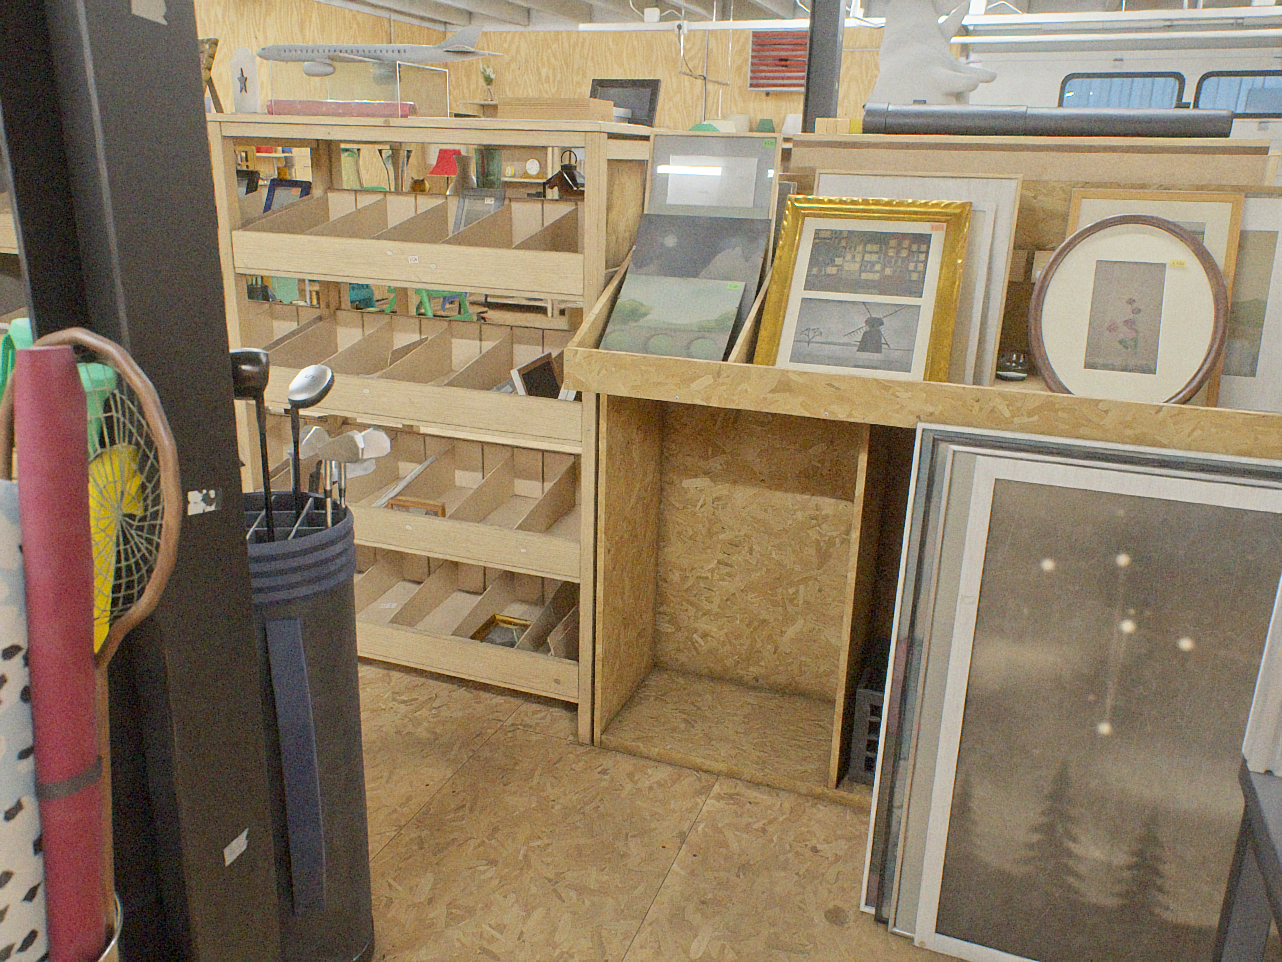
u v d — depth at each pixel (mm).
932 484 1883
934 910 1955
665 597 2876
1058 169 2263
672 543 2823
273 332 3097
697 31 8631
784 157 5098
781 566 2727
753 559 2750
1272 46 7297
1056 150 2255
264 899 1472
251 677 1379
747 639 2821
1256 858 1158
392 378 2639
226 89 7027
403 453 3049
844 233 2164
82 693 1051
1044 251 2289
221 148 2516
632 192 2484
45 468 975
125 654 1342
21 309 3169
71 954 1092
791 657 2788
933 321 2030
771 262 2387
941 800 1919
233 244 2585
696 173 2316
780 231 2180
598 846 2231
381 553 3179
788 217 2188
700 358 2112
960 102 4586
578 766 2517
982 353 2147
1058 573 1796
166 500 1025
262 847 1451
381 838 2239
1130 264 1999
